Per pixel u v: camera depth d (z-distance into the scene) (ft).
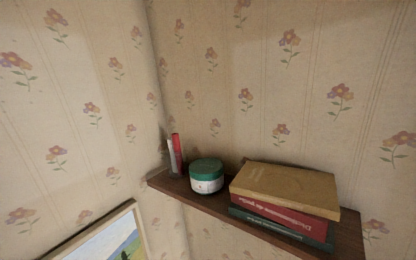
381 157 1.009
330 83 1.023
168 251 2.381
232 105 1.448
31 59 1.119
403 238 1.091
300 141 1.228
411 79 0.857
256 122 1.374
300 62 1.072
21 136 1.128
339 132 1.078
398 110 0.911
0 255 1.154
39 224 1.263
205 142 1.771
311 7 0.966
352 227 1.061
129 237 1.769
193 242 2.609
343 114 1.037
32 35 1.113
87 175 1.448
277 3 1.044
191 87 1.636
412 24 0.809
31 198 1.208
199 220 2.315
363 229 1.193
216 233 2.190
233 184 1.143
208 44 1.388
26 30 1.093
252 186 1.104
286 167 1.272
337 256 0.915
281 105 1.221
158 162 2.025
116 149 1.609
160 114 1.951
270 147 1.376
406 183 0.992
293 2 1.002
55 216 1.324
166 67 1.735
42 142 1.205
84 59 1.323
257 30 1.151
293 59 1.088
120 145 1.634
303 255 0.956
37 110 1.165
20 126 1.119
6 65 1.051
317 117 1.118
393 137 0.954
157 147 1.983
